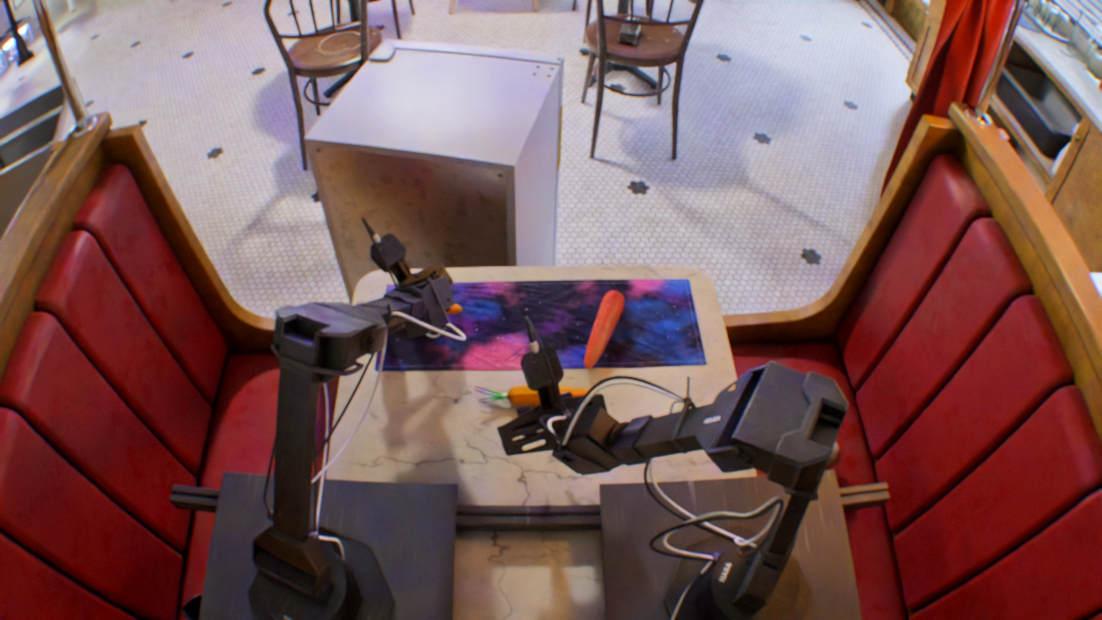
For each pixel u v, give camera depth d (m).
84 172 0.955
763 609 0.754
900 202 1.195
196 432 1.262
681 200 2.512
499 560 0.918
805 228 2.439
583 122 2.814
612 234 2.388
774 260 2.328
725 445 0.558
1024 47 2.006
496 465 1.014
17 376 0.729
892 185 1.185
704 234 2.400
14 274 0.748
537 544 0.935
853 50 3.446
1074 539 0.654
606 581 0.864
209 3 3.864
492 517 0.929
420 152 1.318
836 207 2.526
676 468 1.012
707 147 2.730
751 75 3.140
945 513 1.004
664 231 2.404
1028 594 0.731
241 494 0.925
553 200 1.839
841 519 0.911
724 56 3.249
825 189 2.593
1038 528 0.752
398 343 1.152
